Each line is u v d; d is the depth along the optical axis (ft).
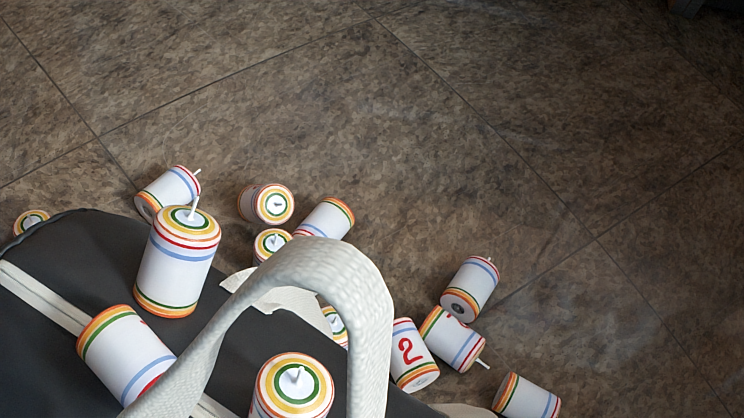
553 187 2.545
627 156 2.604
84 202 2.555
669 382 2.270
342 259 0.666
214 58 2.783
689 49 2.841
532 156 2.596
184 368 0.885
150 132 2.655
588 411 2.244
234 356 1.484
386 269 2.432
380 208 2.515
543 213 2.504
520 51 2.802
